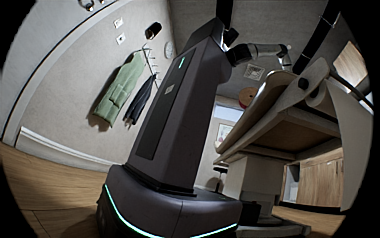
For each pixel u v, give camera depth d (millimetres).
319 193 892
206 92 378
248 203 599
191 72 390
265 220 586
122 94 1150
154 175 265
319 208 796
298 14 934
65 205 263
